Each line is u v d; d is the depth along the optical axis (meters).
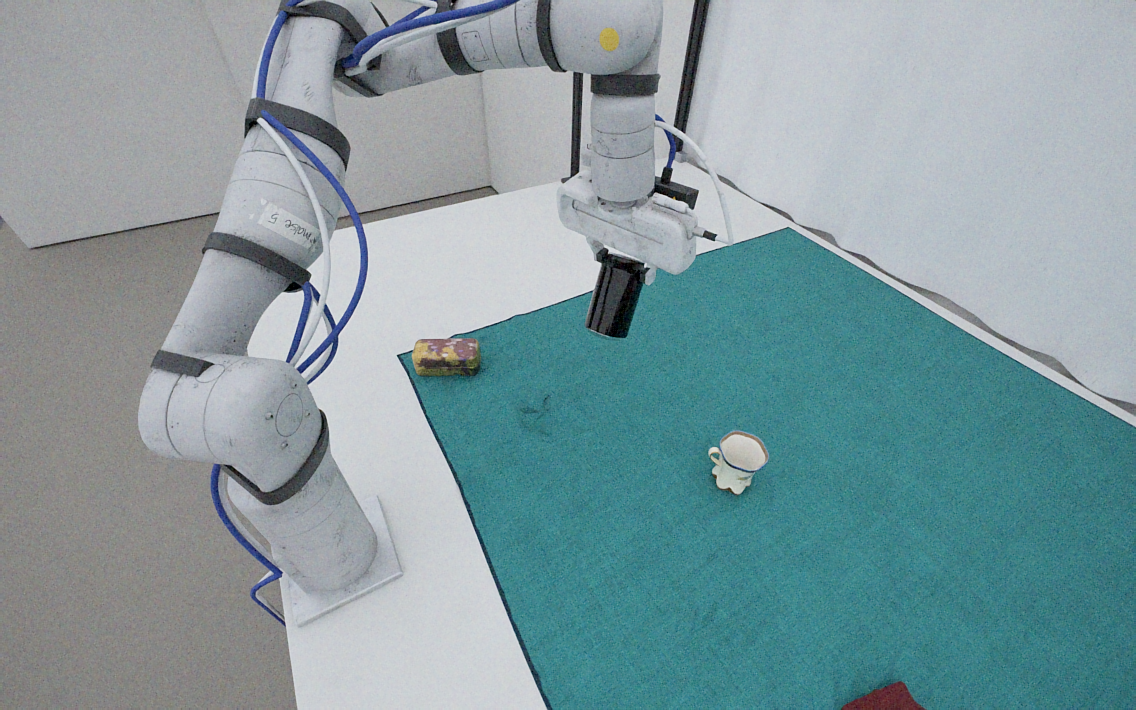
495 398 0.814
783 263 1.139
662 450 0.747
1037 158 0.851
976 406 0.830
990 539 0.657
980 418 0.811
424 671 0.530
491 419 0.782
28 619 1.361
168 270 2.578
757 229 1.254
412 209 3.134
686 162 1.554
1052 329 0.905
